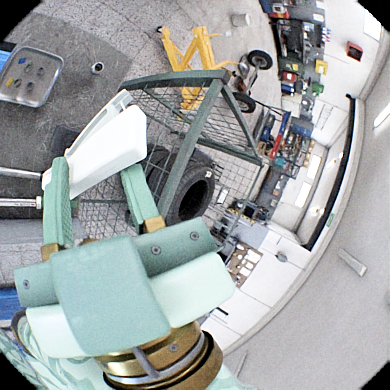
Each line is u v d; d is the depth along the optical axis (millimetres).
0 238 111
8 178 151
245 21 1117
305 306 2485
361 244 1697
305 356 1130
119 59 250
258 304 4083
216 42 1324
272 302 3872
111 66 247
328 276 2363
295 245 3760
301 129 6576
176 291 58
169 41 875
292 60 2787
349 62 1576
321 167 7538
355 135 2808
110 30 520
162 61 1043
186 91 1377
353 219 2379
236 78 2071
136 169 101
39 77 119
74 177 91
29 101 130
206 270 67
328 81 2951
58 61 132
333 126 5064
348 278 1610
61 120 225
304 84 3773
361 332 531
